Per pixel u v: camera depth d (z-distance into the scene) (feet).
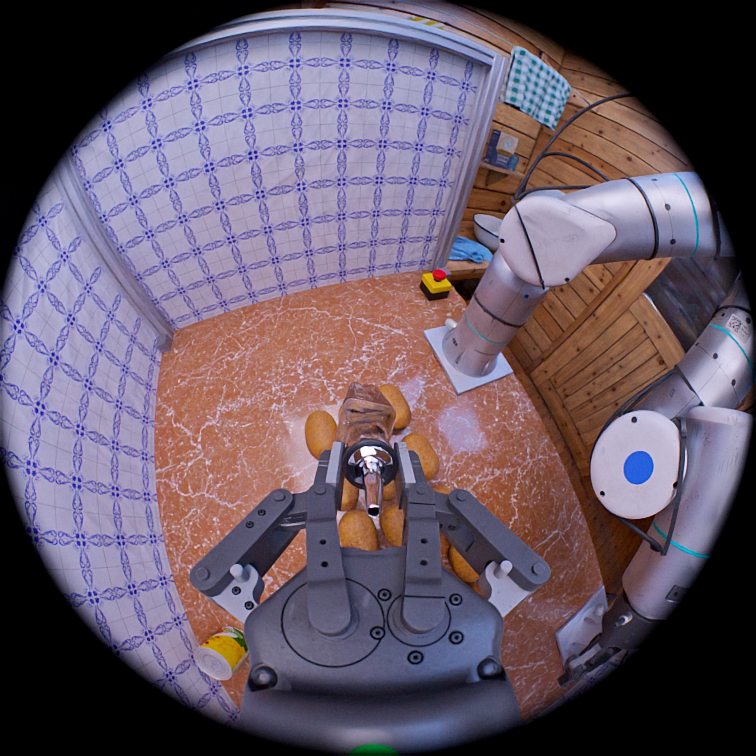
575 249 0.611
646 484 0.327
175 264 1.361
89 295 0.793
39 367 0.392
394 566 0.216
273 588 0.995
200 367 1.690
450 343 1.823
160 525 1.038
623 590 0.289
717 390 0.239
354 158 1.255
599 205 0.465
